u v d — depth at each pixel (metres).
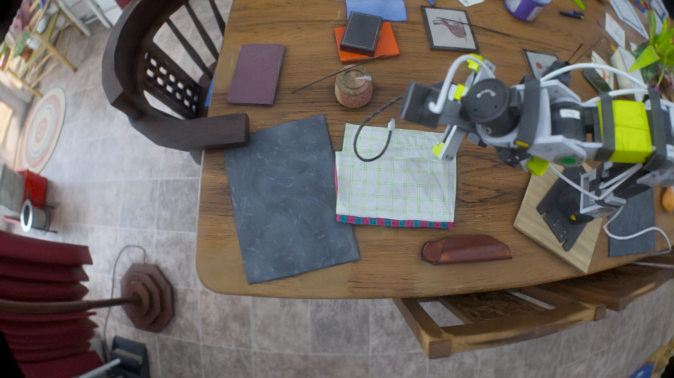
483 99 0.312
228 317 1.232
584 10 0.714
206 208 0.576
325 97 0.622
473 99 0.322
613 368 1.100
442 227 0.558
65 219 1.316
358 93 0.568
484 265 0.551
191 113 0.905
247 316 1.234
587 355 1.146
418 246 0.560
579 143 0.279
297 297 0.544
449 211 0.555
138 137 1.411
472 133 0.407
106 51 0.512
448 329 0.465
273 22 0.667
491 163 0.592
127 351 1.172
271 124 0.610
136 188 1.353
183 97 0.857
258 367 1.185
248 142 0.597
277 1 0.683
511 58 0.649
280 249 0.554
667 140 0.196
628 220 0.557
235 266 0.553
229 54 0.649
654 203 0.569
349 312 1.240
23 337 0.486
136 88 0.592
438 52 0.647
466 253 0.480
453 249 0.486
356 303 1.248
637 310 1.173
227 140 0.561
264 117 0.613
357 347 1.208
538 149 0.311
